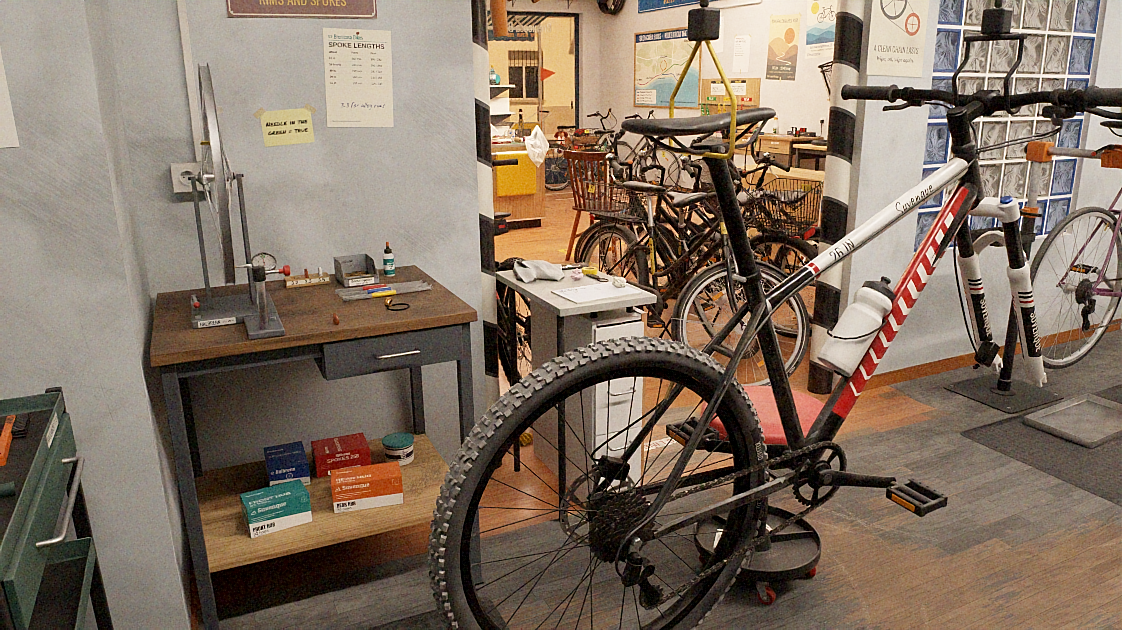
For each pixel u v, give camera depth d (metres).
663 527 1.326
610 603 2.238
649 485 1.460
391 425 2.761
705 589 1.489
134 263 1.941
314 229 2.481
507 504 2.783
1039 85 3.839
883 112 3.388
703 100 10.026
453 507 1.195
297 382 2.579
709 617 2.171
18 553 1.108
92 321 1.683
